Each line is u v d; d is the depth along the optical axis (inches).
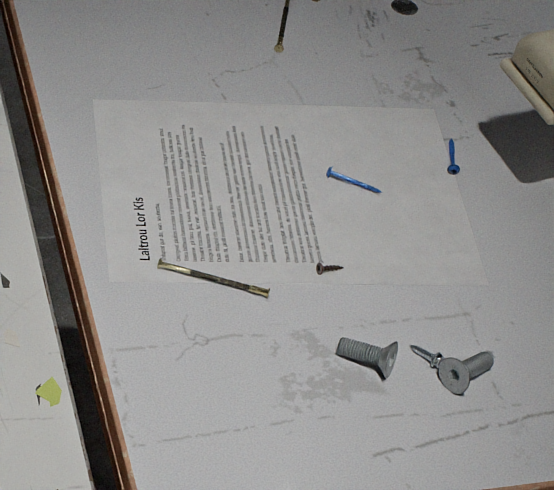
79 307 37.91
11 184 39.47
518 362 37.25
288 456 34.63
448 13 46.41
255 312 37.43
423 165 41.64
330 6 45.99
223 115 42.12
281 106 42.64
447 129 42.77
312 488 34.11
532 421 36.06
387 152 41.83
